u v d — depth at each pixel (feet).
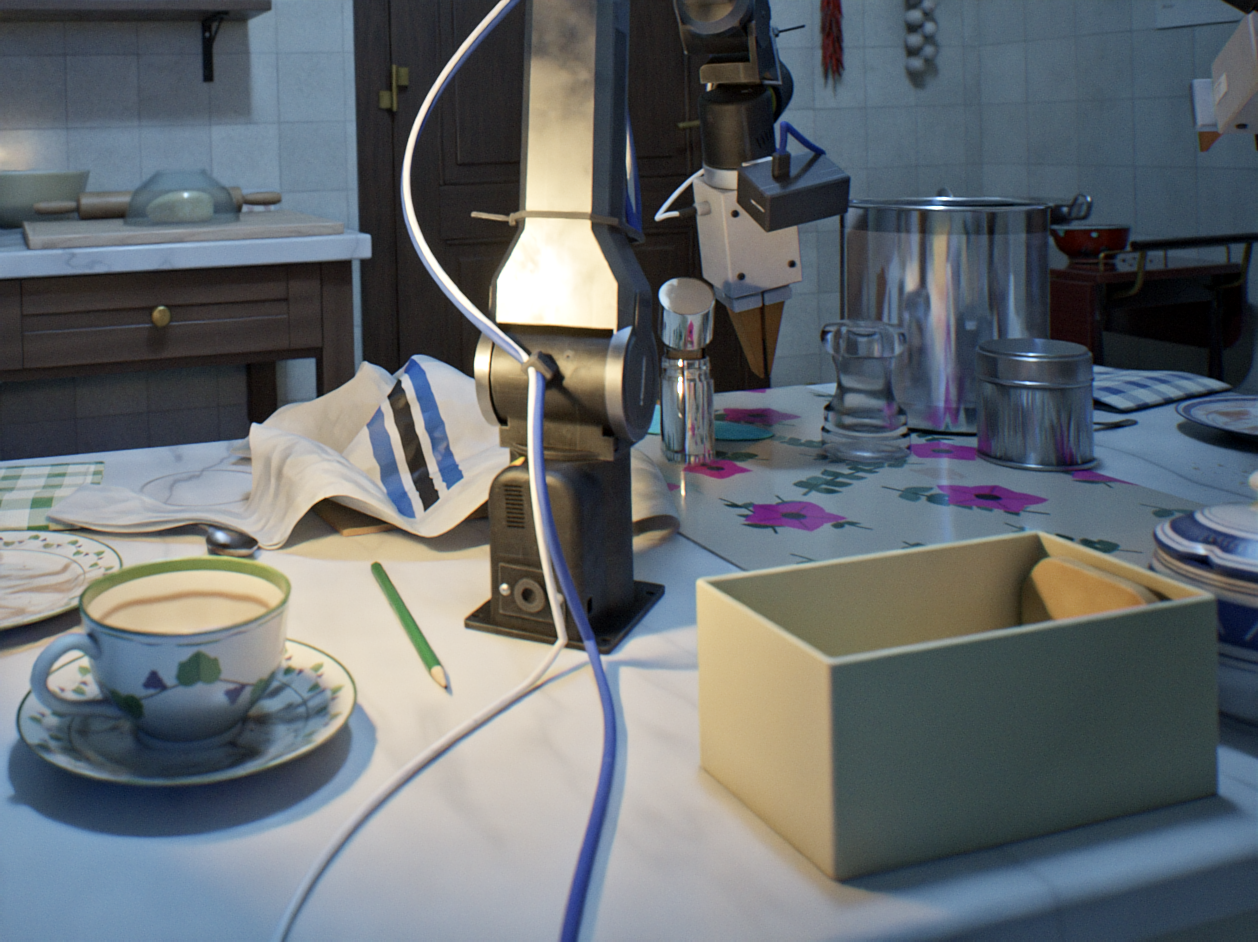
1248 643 1.615
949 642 1.412
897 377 3.328
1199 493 2.722
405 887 1.390
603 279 2.123
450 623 2.138
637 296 2.117
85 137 8.581
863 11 10.262
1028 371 2.916
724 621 1.567
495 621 2.090
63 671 1.850
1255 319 8.278
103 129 8.613
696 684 1.875
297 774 1.644
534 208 2.204
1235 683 1.635
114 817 1.550
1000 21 10.329
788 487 2.846
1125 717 1.477
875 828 1.382
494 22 2.525
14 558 2.459
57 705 1.617
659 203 9.754
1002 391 2.959
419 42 9.230
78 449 8.558
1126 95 9.192
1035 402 2.910
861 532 2.519
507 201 9.413
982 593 1.747
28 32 8.482
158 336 6.456
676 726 1.746
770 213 2.957
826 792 1.378
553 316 2.159
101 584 1.799
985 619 1.748
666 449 3.072
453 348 9.336
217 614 1.870
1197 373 8.693
